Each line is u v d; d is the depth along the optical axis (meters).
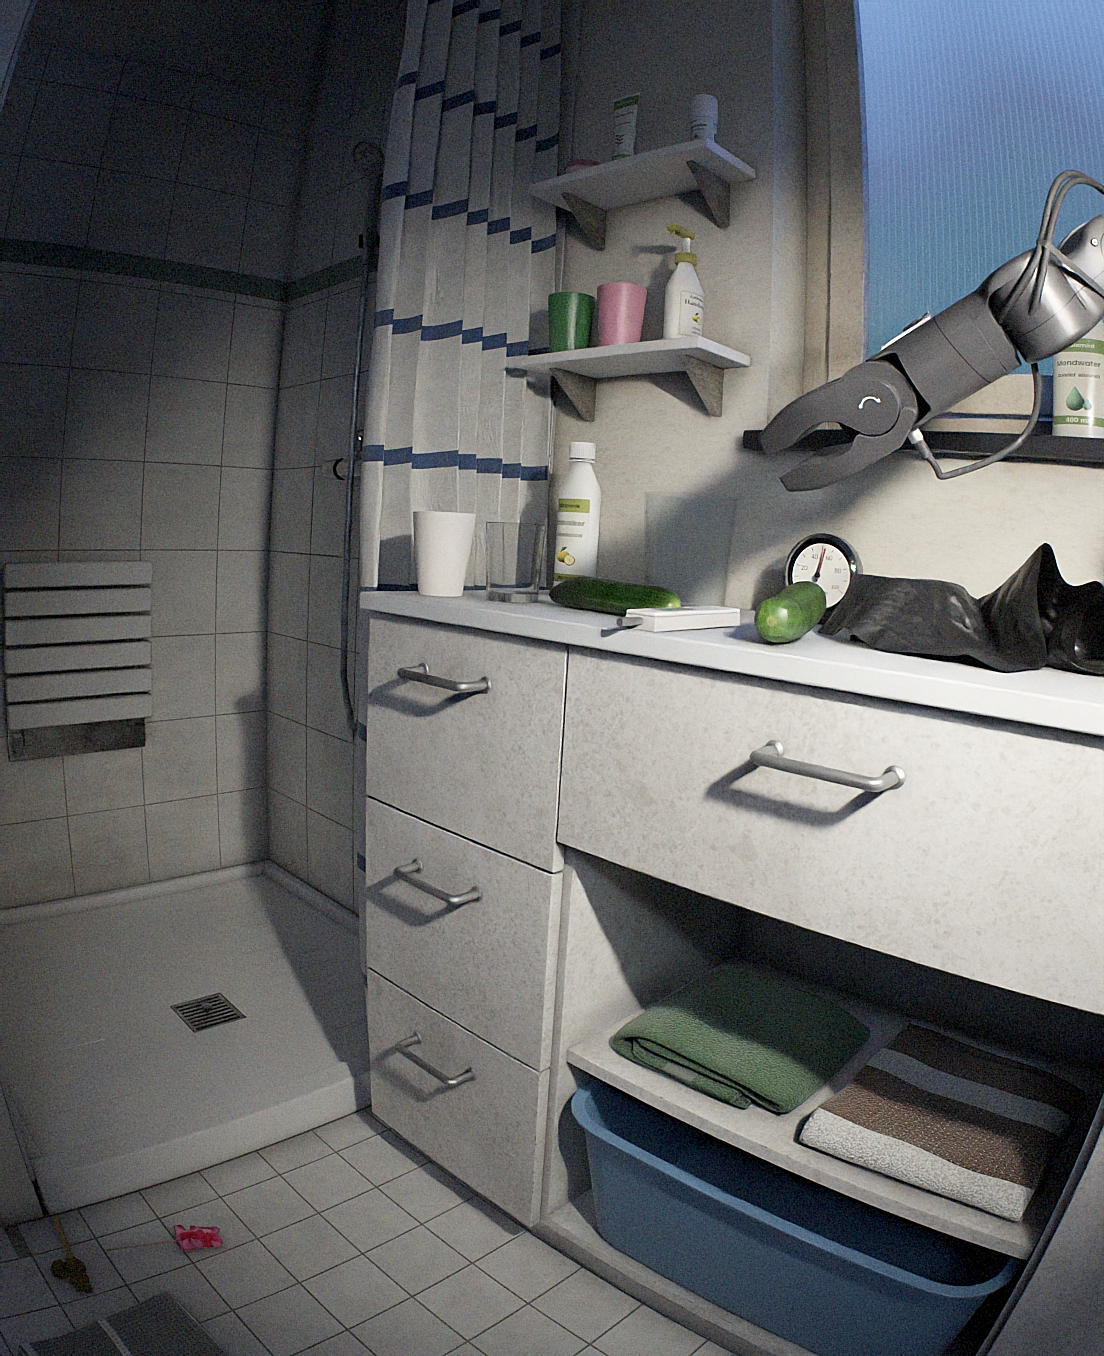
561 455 1.432
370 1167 1.169
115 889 1.888
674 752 0.801
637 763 0.831
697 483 1.257
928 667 0.679
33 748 1.692
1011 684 0.607
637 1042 0.953
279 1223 1.010
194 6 1.621
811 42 1.146
